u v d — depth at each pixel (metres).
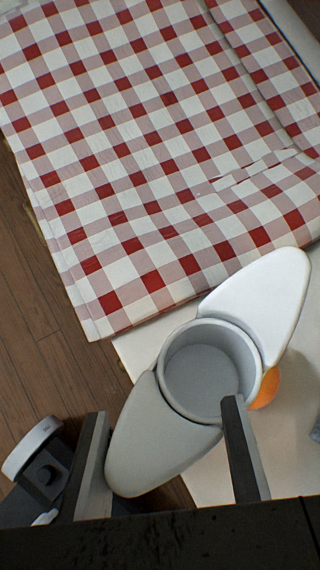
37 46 0.639
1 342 1.450
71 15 0.648
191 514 0.112
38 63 0.636
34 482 1.142
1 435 1.374
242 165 0.599
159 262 0.542
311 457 0.514
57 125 0.615
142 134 0.612
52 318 1.472
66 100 0.625
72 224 0.574
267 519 0.108
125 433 0.165
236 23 0.665
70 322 1.468
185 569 0.100
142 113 0.621
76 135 0.610
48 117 0.619
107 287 0.544
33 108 0.624
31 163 0.603
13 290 1.497
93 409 1.395
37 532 0.113
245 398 0.194
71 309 1.480
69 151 0.604
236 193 0.580
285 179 0.574
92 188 0.590
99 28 0.650
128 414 0.170
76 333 1.459
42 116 0.620
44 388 1.412
